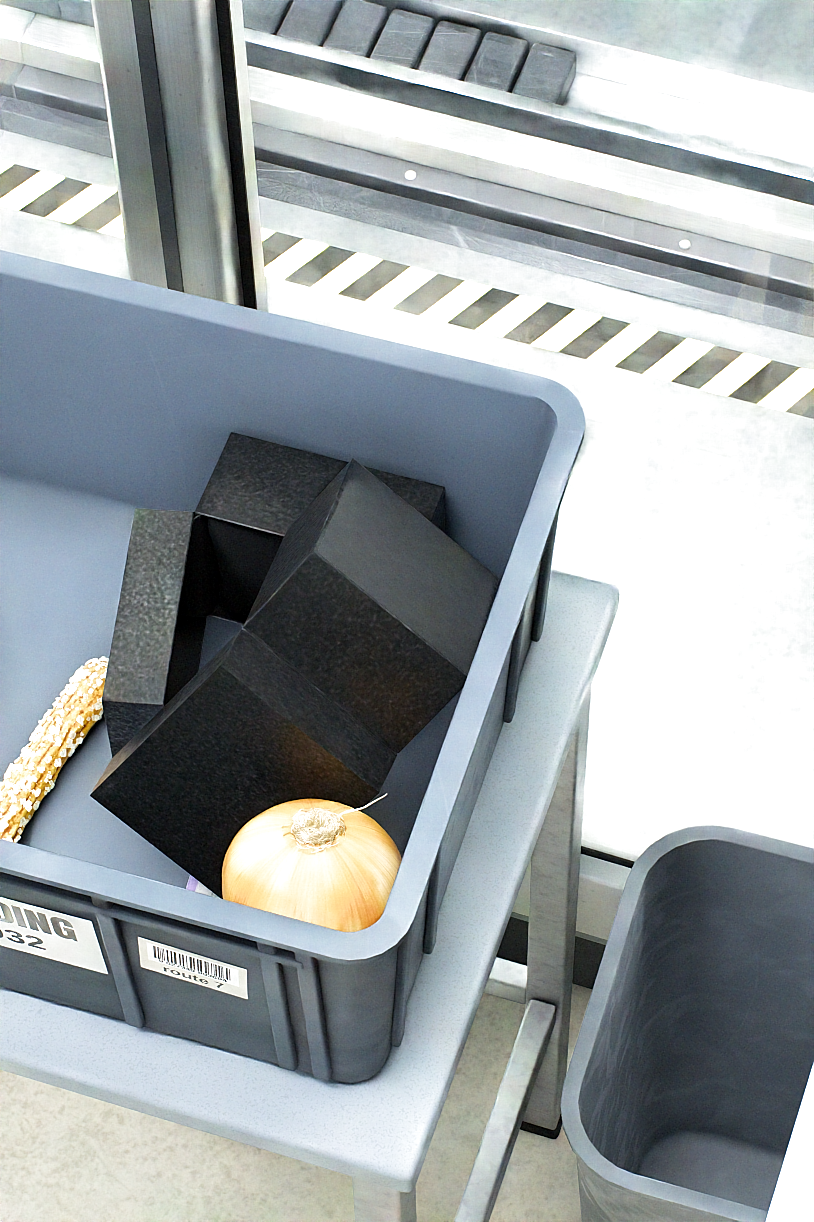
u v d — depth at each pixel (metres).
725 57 2.212
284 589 1.200
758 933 1.645
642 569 1.959
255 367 1.308
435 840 1.150
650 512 1.985
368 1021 1.198
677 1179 1.827
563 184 2.089
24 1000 1.281
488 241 2.097
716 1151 1.837
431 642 1.205
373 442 1.324
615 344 2.063
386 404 1.301
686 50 2.216
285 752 1.206
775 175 2.107
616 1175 1.480
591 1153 1.486
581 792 1.526
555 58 2.175
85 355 1.338
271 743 1.205
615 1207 1.522
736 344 2.062
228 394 1.329
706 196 2.071
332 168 2.127
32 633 1.381
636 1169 1.826
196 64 1.285
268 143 2.137
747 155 2.111
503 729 1.353
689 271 2.070
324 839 1.167
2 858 1.148
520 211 2.099
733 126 2.174
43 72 2.179
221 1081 1.259
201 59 1.283
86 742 1.348
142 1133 1.852
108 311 1.309
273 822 1.179
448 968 1.287
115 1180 1.835
